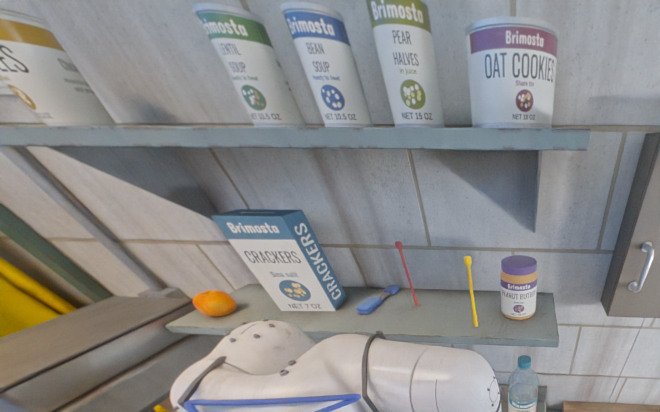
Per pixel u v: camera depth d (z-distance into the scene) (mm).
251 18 301
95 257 647
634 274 516
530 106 309
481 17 355
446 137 304
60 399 412
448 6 351
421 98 324
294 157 479
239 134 312
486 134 300
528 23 265
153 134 317
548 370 844
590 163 461
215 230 583
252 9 362
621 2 341
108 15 373
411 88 316
